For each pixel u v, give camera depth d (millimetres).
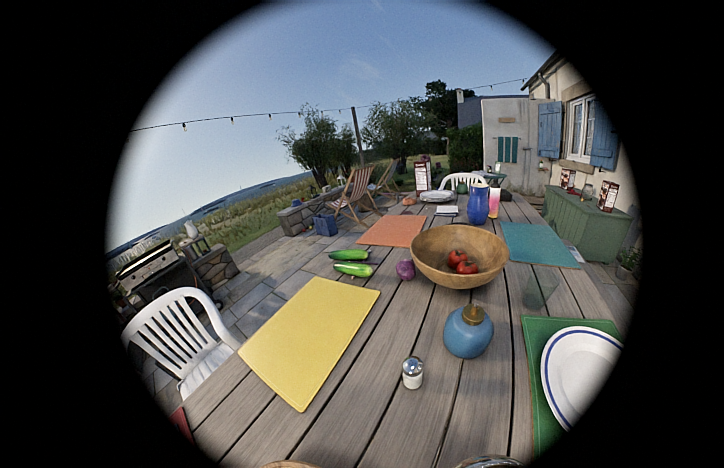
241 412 223
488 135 3034
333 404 250
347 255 666
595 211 967
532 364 225
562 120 1898
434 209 1054
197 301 1515
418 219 932
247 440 178
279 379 291
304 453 172
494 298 397
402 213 1076
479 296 416
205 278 1811
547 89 2028
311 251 2492
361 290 518
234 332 1274
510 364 246
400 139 7043
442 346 323
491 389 220
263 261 2475
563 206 1449
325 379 291
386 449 175
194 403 218
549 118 2077
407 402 239
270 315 1446
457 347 278
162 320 524
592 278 593
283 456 164
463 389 236
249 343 377
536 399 172
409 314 417
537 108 2224
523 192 3223
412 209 1113
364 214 3583
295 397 257
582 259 726
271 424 211
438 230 579
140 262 926
